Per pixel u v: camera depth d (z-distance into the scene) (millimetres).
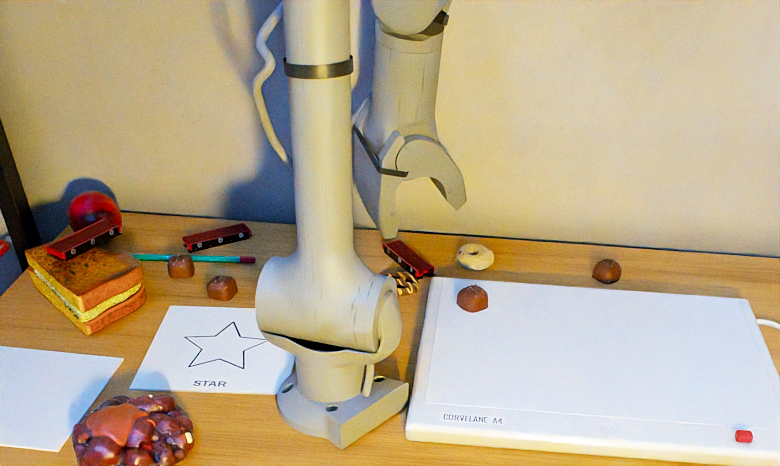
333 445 699
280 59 894
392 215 844
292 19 521
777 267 973
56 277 802
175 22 877
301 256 628
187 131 958
